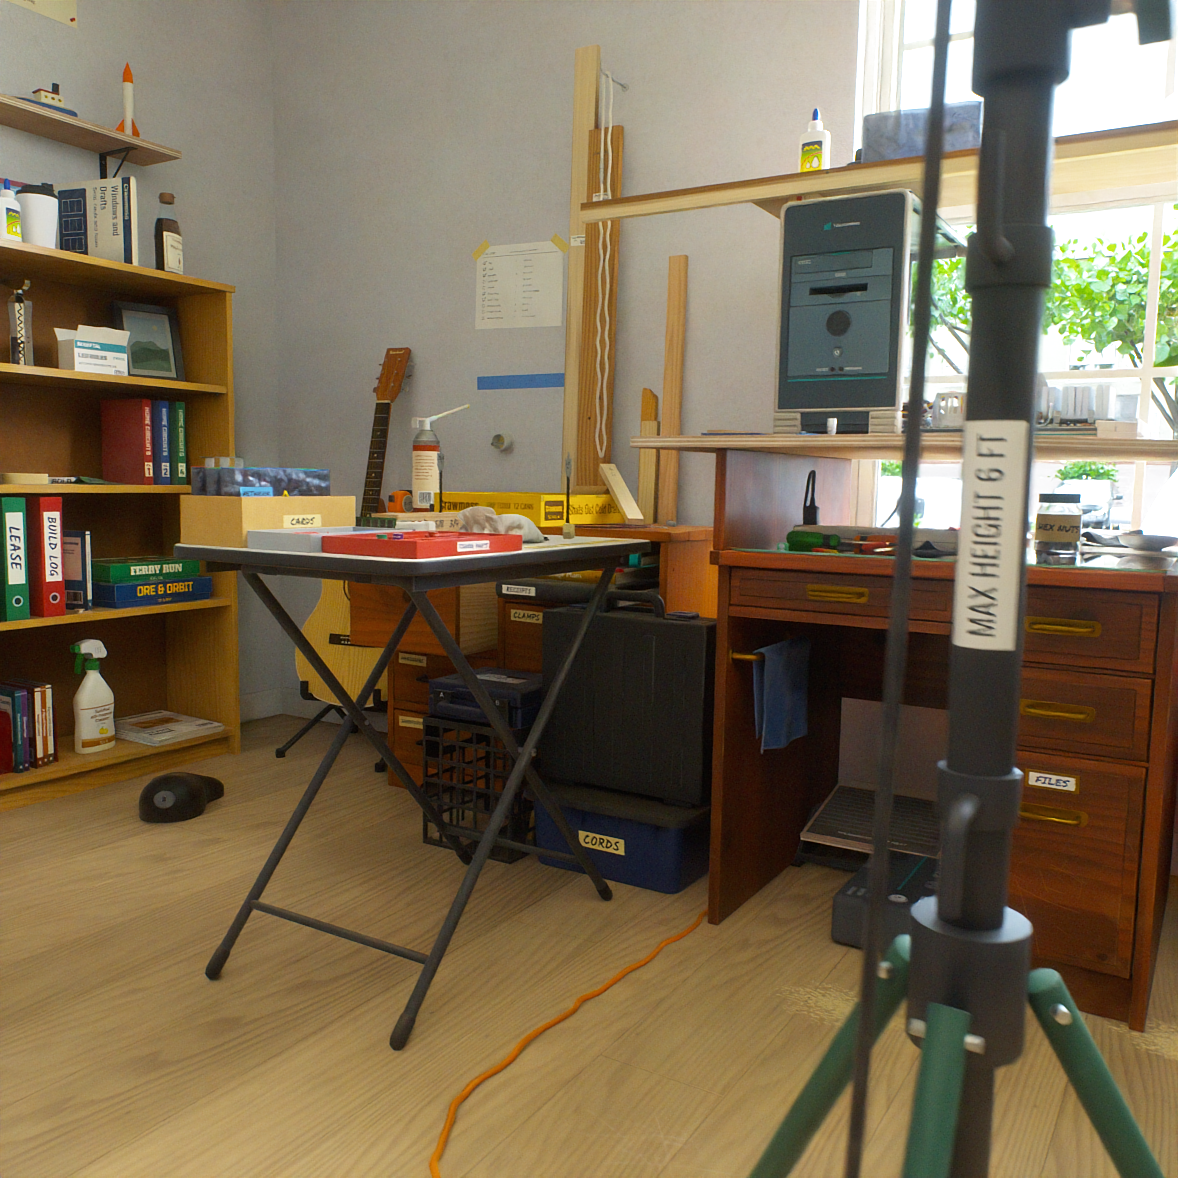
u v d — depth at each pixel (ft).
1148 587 4.654
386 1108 4.221
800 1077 4.493
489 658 7.992
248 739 10.057
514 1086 4.390
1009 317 1.492
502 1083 4.410
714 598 7.821
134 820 7.660
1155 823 4.803
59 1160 3.868
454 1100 4.234
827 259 6.039
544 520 7.560
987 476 1.521
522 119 9.068
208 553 4.863
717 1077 4.482
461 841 7.197
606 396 8.605
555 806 5.717
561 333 9.047
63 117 8.189
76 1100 4.239
